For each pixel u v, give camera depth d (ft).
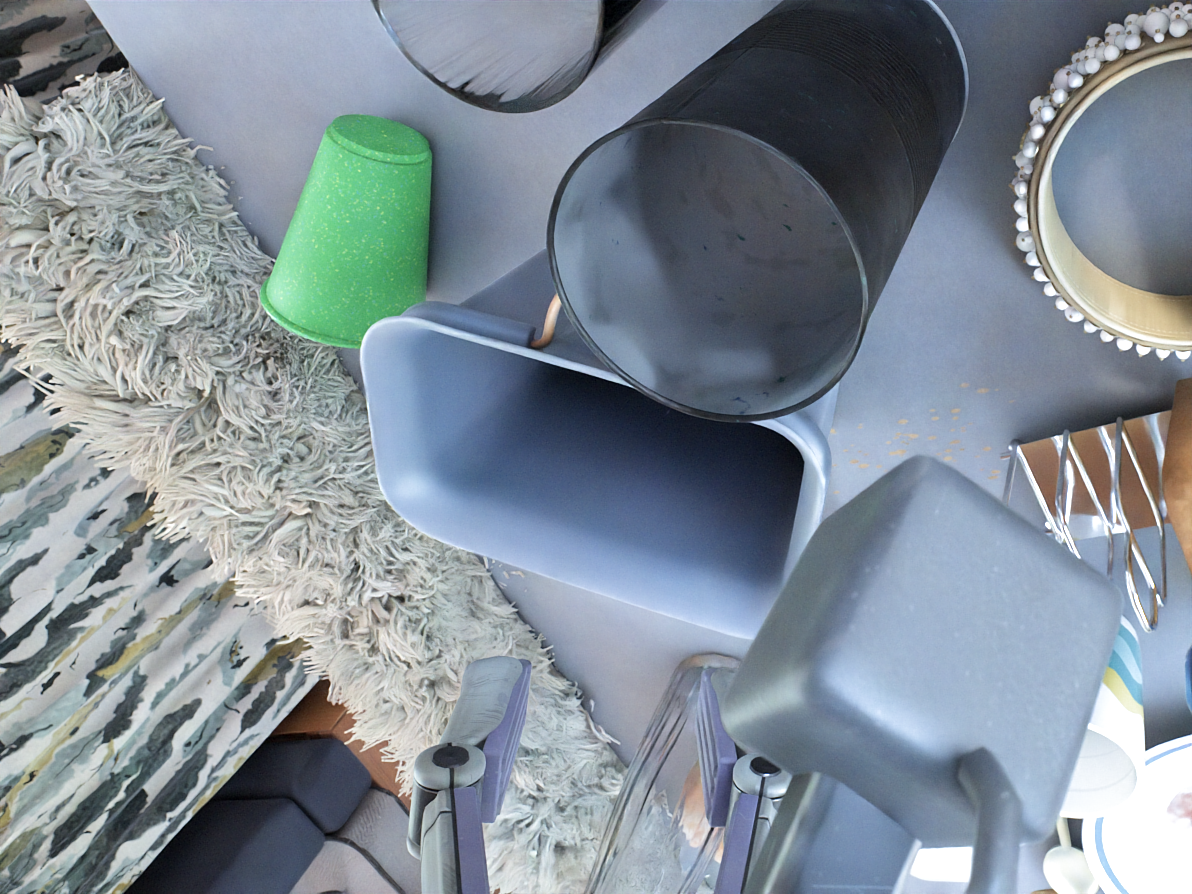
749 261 1.335
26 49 4.421
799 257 1.379
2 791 3.769
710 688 0.715
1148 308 1.533
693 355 1.148
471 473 1.661
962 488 0.274
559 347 1.437
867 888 0.280
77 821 3.952
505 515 1.614
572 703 2.517
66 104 1.849
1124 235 1.544
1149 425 1.660
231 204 1.962
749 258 1.340
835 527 0.301
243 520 2.081
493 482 1.653
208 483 1.999
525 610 2.407
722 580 1.575
